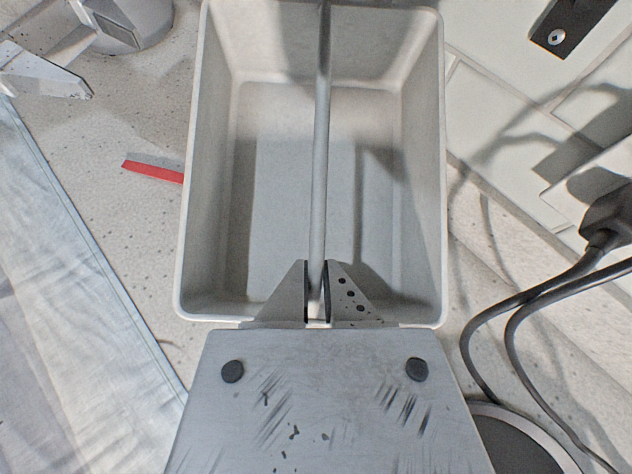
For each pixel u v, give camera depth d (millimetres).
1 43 175
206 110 186
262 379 76
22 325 291
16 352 281
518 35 176
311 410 70
